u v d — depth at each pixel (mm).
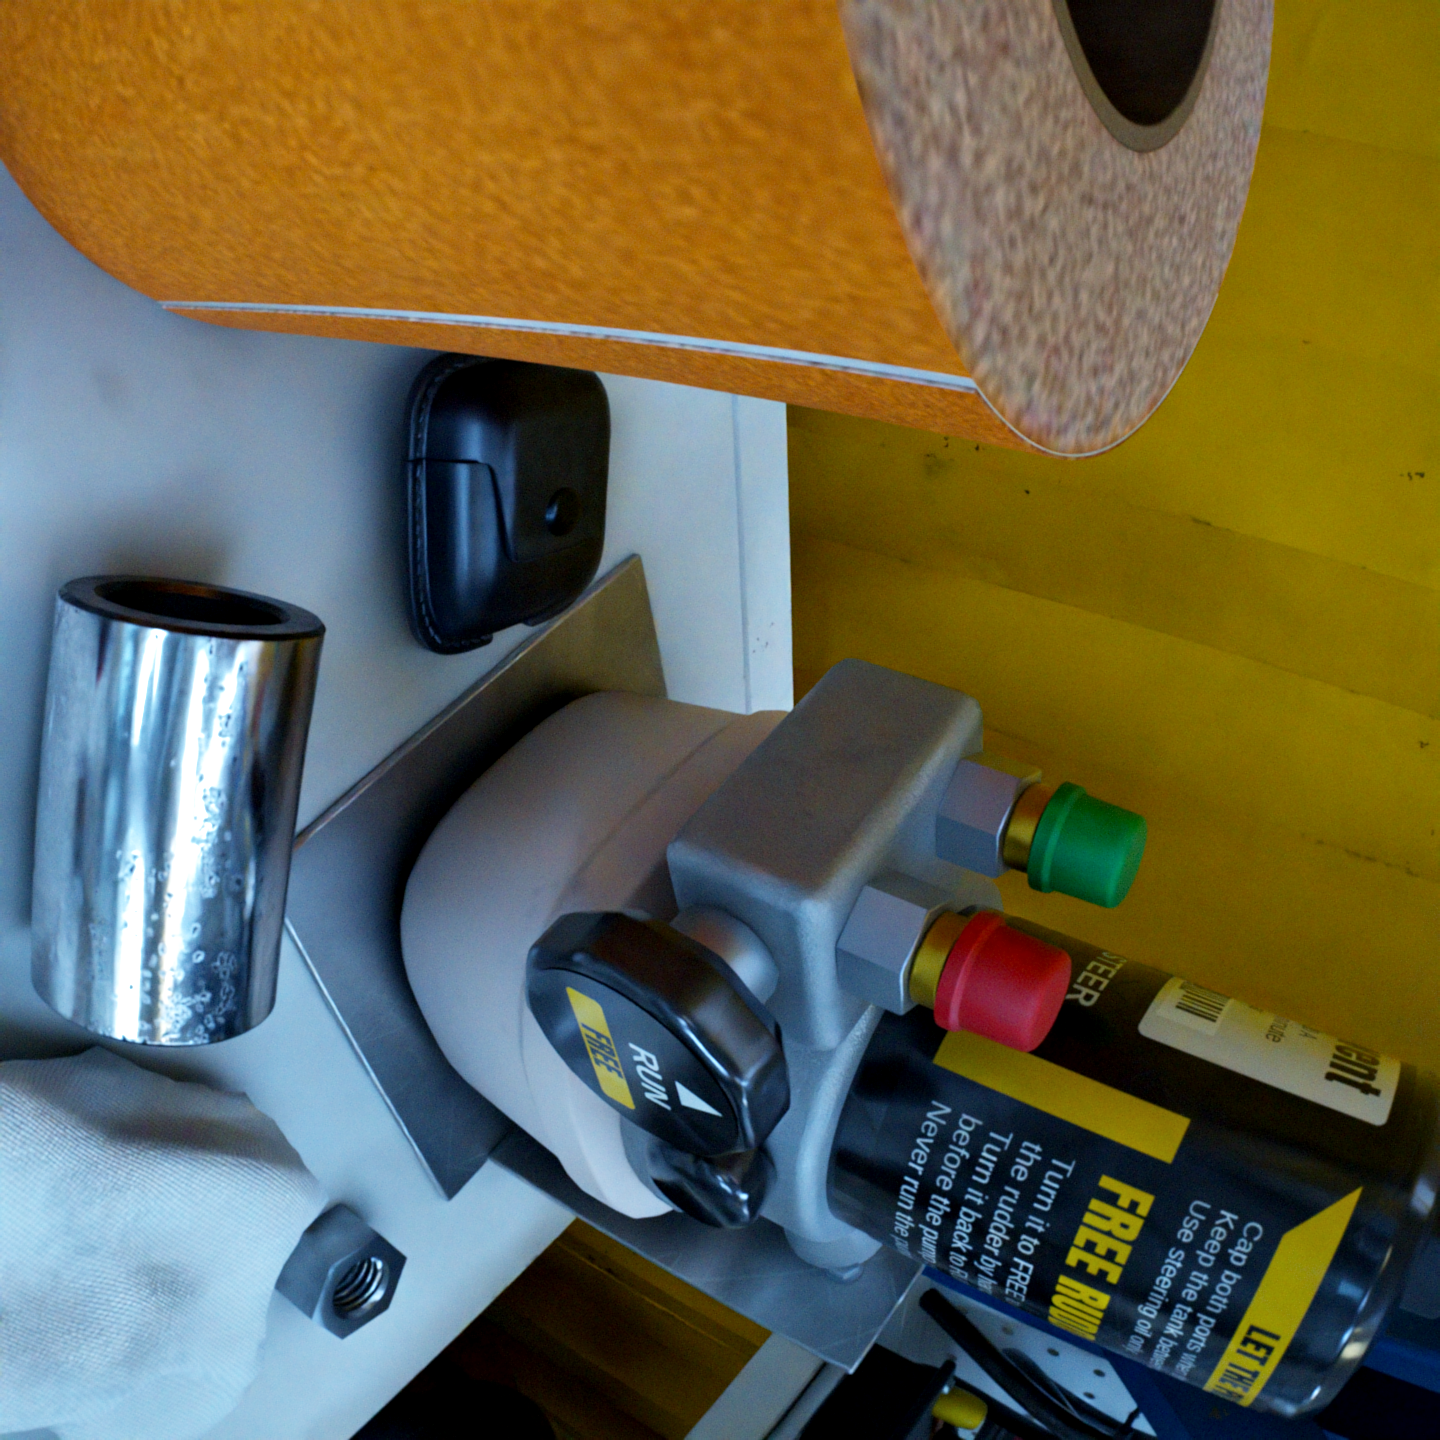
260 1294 220
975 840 227
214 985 189
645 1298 995
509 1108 290
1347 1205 188
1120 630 477
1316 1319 185
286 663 184
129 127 130
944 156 91
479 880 266
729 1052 187
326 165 118
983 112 95
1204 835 490
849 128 82
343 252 136
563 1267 1172
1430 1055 434
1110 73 146
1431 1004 435
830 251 96
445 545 243
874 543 526
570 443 249
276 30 104
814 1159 236
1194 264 158
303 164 120
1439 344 319
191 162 130
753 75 82
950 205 95
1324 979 461
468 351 168
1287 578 394
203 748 177
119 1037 182
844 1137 237
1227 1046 217
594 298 123
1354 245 331
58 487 186
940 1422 474
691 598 353
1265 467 372
